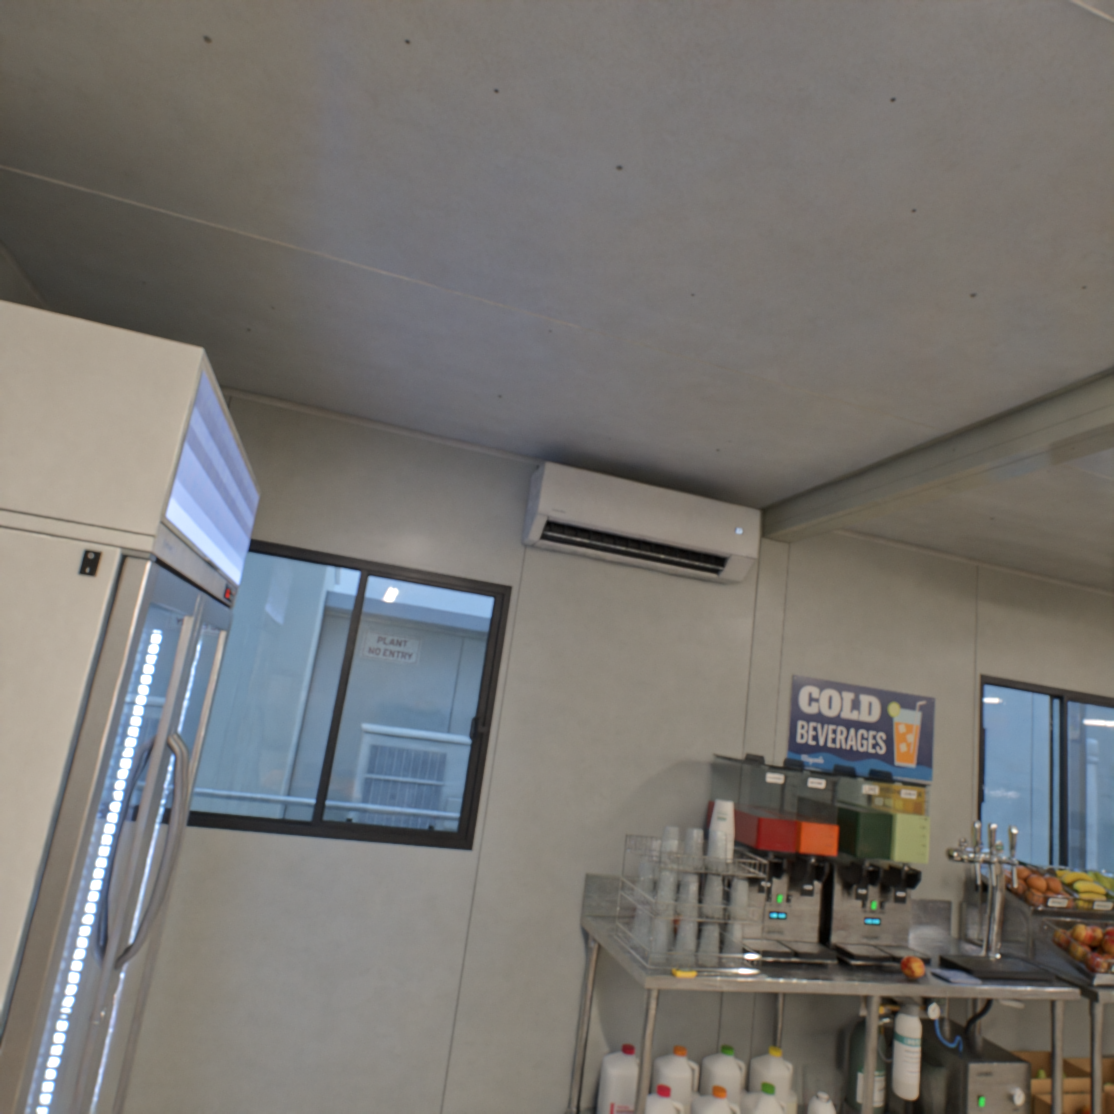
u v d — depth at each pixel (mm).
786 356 2046
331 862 2689
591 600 3144
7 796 1179
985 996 2642
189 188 1669
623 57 1183
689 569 3171
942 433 2390
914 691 3547
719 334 1980
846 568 3547
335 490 2908
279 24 1208
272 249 1870
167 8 1205
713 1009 3011
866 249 1559
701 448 2807
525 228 1649
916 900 3336
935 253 1541
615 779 3048
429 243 1755
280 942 2599
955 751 3560
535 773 2957
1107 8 999
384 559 2920
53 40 1301
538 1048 2791
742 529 3146
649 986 2299
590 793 3008
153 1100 2415
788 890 2761
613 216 1568
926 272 1606
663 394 2391
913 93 1174
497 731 2939
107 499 1291
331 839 2701
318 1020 2593
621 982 2921
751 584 3381
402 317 2126
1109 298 1603
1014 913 3461
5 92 1443
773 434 2585
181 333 2429
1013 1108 2721
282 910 2617
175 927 2514
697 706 3207
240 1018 2526
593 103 1282
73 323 1320
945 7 1030
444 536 3005
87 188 1719
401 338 2255
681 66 1185
